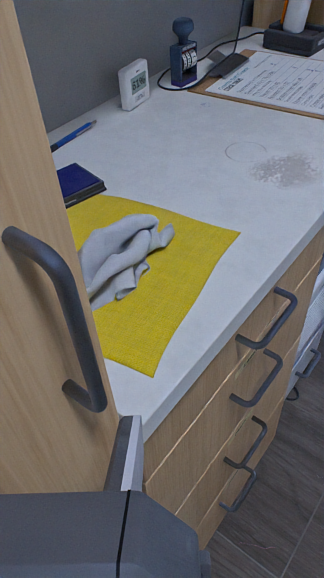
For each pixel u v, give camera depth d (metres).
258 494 1.180
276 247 0.498
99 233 0.439
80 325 0.205
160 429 0.455
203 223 0.533
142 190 0.592
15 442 0.264
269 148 0.649
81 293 0.255
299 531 1.114
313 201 0.554
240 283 0.462
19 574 0.100
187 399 0.485
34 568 0.100
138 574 0.099
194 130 0.700
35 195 0.198
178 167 0.627
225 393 0.602
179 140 0.681
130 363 0.398
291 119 0.707
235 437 0.779
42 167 0.195
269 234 0.514
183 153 0.653
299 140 0.660
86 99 0.761
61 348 0.262
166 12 0.828
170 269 0.482
